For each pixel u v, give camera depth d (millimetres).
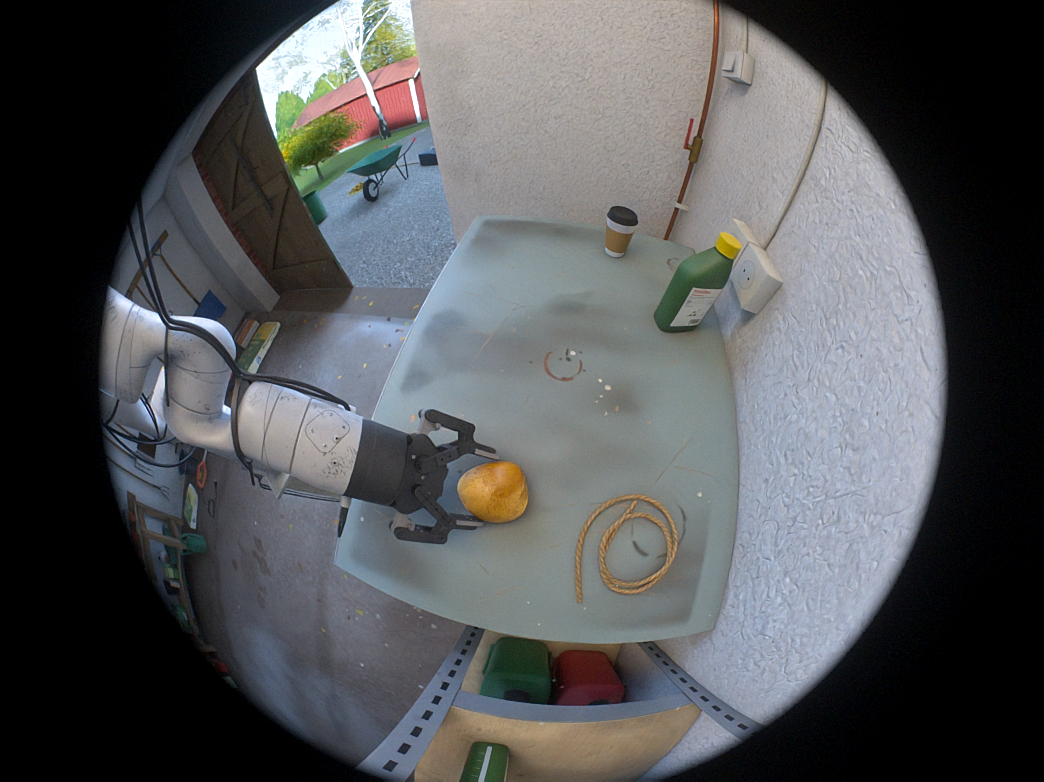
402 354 426
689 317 388
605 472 330
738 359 370
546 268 509
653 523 292
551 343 425
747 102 159
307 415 154
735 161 294
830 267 140
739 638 136
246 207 876
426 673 637
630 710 113
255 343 1479
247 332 1580
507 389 390
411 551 285
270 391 136
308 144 2913
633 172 572
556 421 366
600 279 492
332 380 1387
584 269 507
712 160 384
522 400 382
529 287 485
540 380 395
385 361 1430
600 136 498
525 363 409
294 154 2777
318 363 1452
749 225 310
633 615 232
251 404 119
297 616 672
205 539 704
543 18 175
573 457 342
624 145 503
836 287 136
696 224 535
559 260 521
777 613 107
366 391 1344
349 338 1529
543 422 366
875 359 81
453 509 314
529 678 273
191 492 827
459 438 283
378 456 185
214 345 90
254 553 813
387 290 1713
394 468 192
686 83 258
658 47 185
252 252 1348
